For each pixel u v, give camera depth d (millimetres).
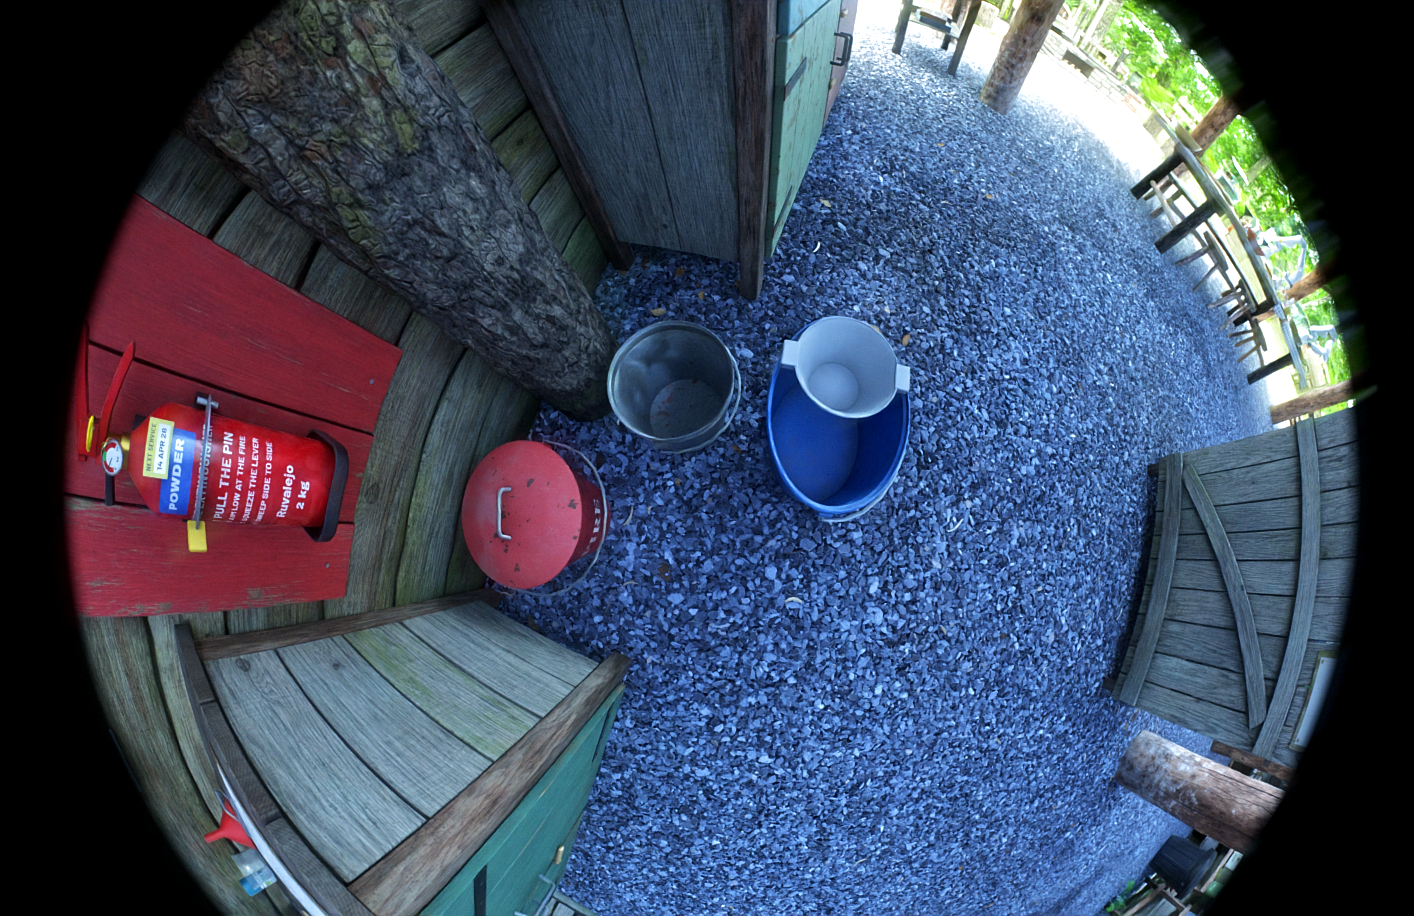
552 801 416
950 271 919
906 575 845
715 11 212
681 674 869
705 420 915
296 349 253
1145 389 813
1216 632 302
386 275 276
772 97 364
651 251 984
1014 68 637
